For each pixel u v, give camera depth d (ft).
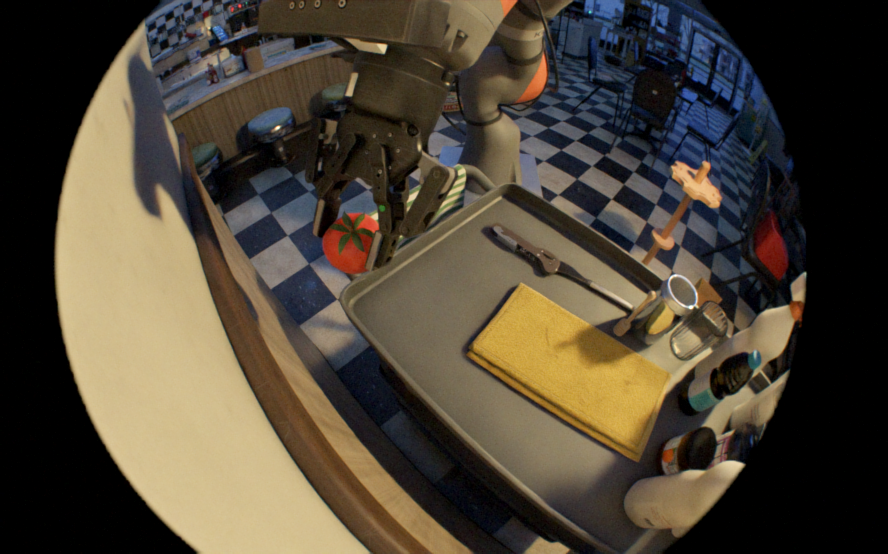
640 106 6.185
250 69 6.014
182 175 1.060
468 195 3.089
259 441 0.368
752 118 9.468
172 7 5.130
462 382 1.254
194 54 7.685
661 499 0.601
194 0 6.101
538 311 1.434
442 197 0.711
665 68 7.937
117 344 0.173
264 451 0.356
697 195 2.727
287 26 0.400
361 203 6.122
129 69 0.452
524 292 1.499
